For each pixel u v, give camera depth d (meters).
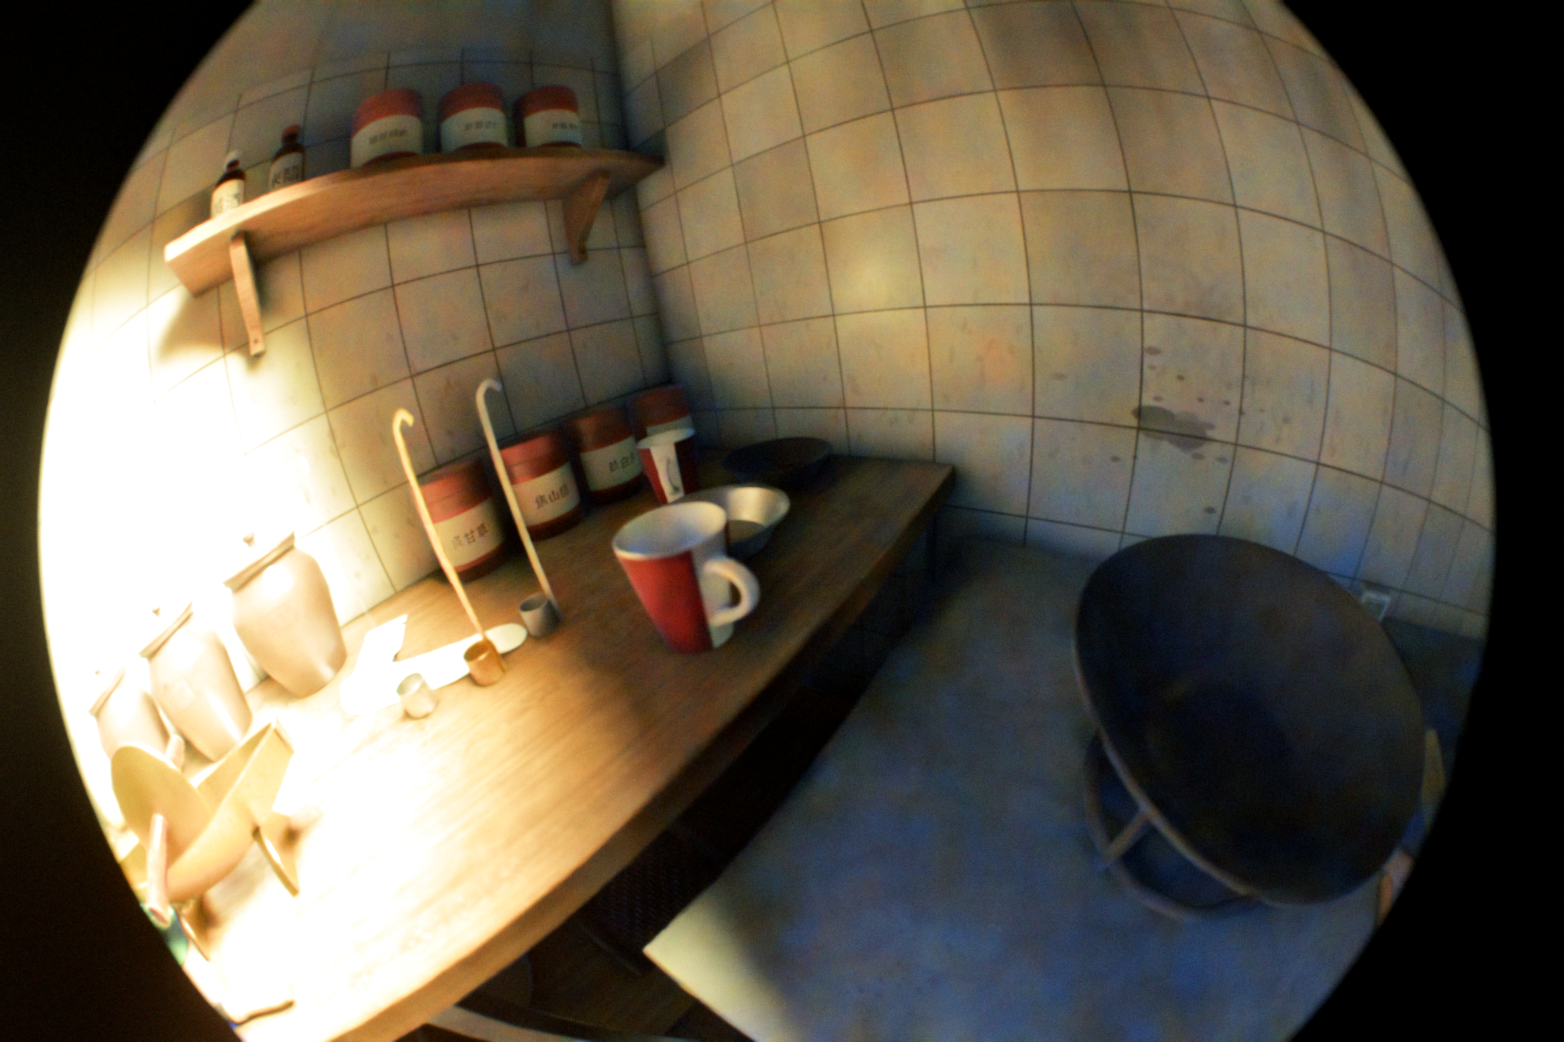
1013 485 0.581
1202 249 0.277
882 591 0.820
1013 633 0.455
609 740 0.271
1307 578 0.194
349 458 0.451
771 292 0.685
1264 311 0.249
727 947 0.218
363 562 0.487
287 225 0.228
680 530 0.374
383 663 0.349
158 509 0.174
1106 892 0.181
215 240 0.127
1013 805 0.277
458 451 0.597
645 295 0.827
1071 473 0.517
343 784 0.214
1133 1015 0.084
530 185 0.514
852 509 0.541
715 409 0.884
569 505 0.632
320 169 0.267
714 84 0.531
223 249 0.153
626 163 0.551
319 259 0.332
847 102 0.448
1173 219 0.285
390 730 0.278
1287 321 0.228
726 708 0.288
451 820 0.205
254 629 0.245
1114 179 0.309
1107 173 0.311
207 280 0.164
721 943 0.221
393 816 0.198
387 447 0.499
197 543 0.243
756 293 0.703
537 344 0.671
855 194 0.523
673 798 0.244
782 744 0.921
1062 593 0.493
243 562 0.245
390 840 0.179
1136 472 0.454
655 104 0.610
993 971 0.164
